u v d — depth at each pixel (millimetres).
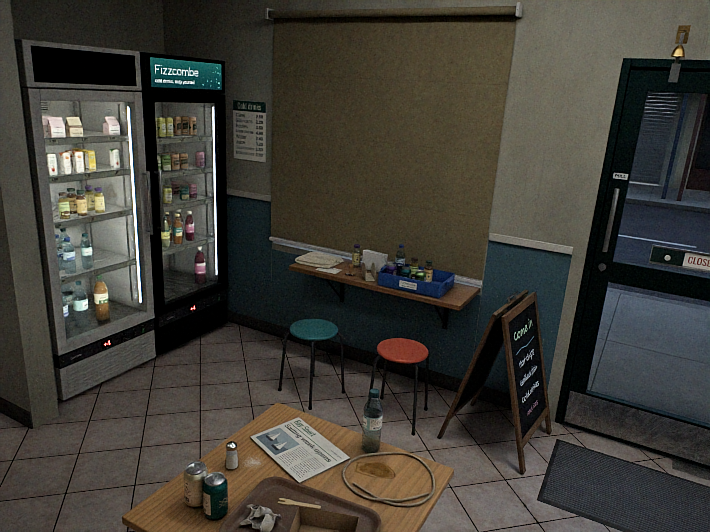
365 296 3874
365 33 3404
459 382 3657
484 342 2888
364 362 3998
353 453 1818
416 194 3485
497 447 3130
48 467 2767
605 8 2768
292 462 1746
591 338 3184
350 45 3471
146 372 3715
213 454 1774
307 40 3610
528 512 2650
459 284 3475
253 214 4196
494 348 3227
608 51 2805
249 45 3855
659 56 2704
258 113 3946
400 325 3790
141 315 3650
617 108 2845
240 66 3934
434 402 3552
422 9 3148
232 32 3899
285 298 4236
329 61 3568
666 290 2935
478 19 3062
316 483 1670
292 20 3630
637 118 2814
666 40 2675
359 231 3751
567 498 2750
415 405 3152
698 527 2609
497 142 3167
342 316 4012
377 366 3951
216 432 3120
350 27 3443
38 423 3083
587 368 3236
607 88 2846
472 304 3493
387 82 3407
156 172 3499
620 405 3192
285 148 3890
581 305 3166
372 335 3923
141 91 3385
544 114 3023
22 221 2785
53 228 2994
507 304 2951
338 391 3617
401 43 3308
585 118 2929
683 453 3085
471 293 3327
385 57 3377
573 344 3241
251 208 4191
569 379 3302
